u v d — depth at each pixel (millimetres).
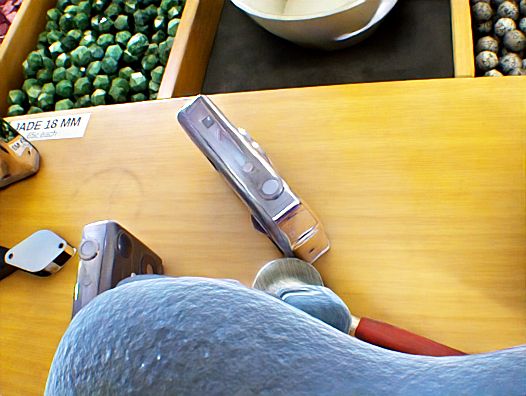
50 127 395
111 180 352
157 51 434
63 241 328
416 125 302
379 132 308
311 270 263
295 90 339
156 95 406
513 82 296
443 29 375
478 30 353
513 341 237
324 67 391
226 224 311
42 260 326
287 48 410
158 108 369
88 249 260
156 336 58
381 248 277
